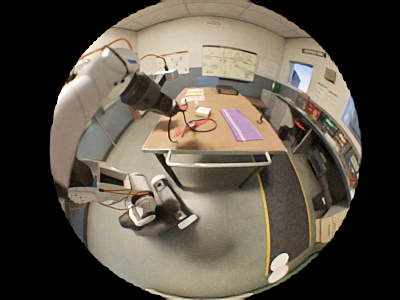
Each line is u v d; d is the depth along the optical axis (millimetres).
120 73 58
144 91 144
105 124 1095
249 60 1574
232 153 420
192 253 496
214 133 479
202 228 697
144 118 2076
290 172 1068
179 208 663
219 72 1984
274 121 1917
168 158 386
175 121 558
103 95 54
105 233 347
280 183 973
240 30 844
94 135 845
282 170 1106
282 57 1156
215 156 1296
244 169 1155
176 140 420
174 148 409
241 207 835
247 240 568
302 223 492
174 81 2176
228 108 697
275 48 1003
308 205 635
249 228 662
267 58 1379
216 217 777
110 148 1290
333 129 462
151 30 675
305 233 355
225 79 2153
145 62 1513
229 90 1147
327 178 625
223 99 848
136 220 444
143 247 442
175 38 1101
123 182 331
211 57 1636
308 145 1121
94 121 798
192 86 2343
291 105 1156
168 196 745
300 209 647
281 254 296
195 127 512
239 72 1923
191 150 405
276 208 759
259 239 548
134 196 319
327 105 531
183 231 664
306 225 437
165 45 1230
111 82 54
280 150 409
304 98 1010
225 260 428
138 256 328
